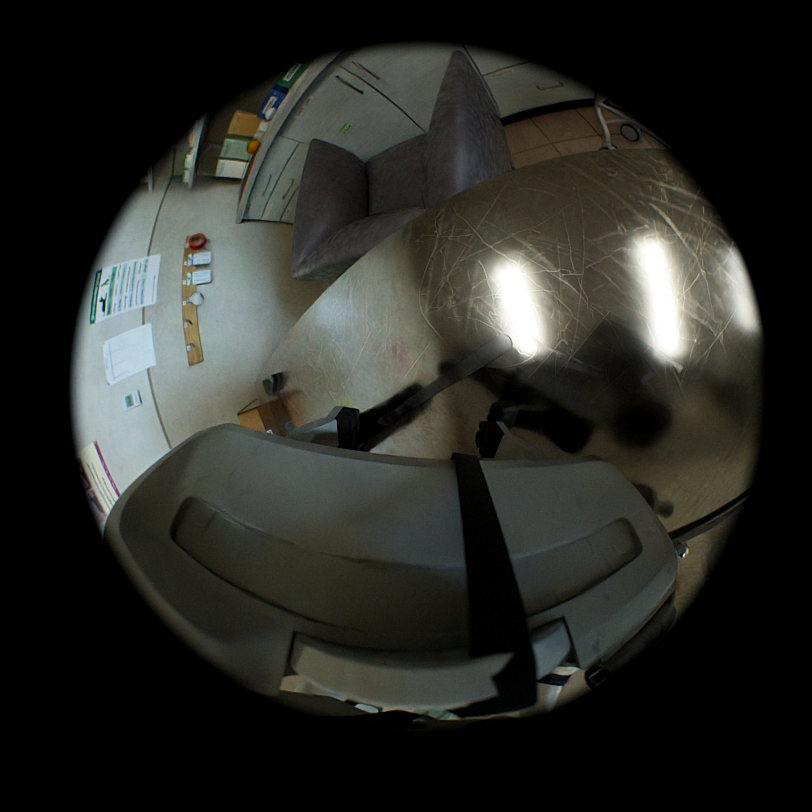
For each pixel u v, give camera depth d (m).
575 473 0.058
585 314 0.074
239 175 0.404
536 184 0.058
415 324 0.136
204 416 0.548
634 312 0.056
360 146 0.460
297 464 0.051
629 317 0.059
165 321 0.372
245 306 0.720
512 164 0.426
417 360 0.146
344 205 0.478
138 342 0.260
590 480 0.054
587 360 0.080
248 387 0.744
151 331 0.314
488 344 0.109
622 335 0.064
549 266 0.076
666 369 0.050
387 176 0.441
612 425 0.078
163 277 0.313
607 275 0.059
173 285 0.372
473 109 0.117
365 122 0.319
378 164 0.443
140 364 0.278
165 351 0.388
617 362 0.069
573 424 0.093
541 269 0.079
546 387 0.098
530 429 0.111
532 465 0.064
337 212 0.479
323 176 0.389
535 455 0.081
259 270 0.757
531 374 0.102
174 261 0.340
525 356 0.101
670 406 0.051
